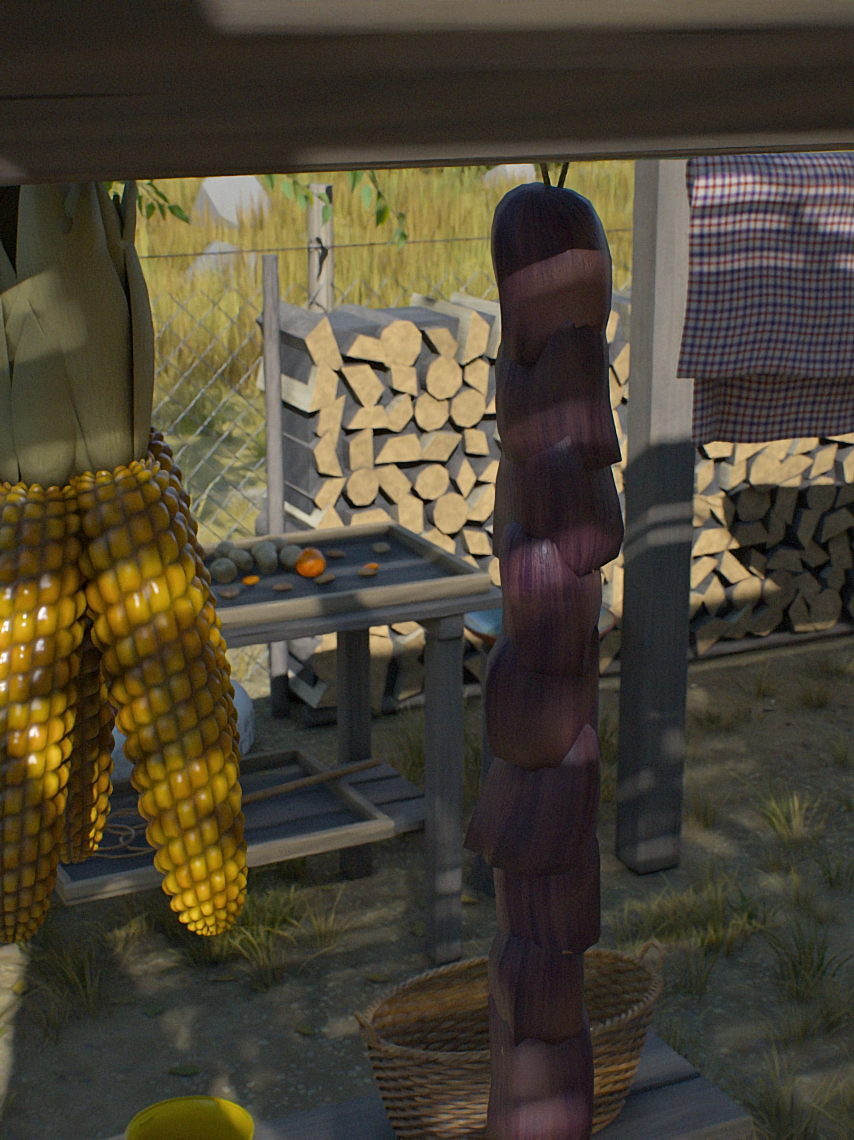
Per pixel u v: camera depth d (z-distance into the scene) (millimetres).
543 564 750
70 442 645
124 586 648
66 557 647
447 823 3700
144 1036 3519
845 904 4028
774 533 5469
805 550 5519
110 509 645
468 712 4969
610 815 4469
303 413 4810
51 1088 3352
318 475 4837
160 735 656
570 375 733
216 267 12600
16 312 634
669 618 4011
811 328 2335
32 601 640
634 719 4085
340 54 602
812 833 4371
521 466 747
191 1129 2353
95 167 577
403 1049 2316
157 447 678
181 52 579
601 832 4378
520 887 796
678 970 3756
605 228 15758
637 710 4069
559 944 802
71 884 3411
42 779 649
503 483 767
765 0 664
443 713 3633
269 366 4818
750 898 3904
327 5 596
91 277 632
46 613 642
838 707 5148
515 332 734
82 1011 3607
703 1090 2545
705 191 2211
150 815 671
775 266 2281
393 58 610
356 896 4068
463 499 4973
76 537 650
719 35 659
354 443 4804
